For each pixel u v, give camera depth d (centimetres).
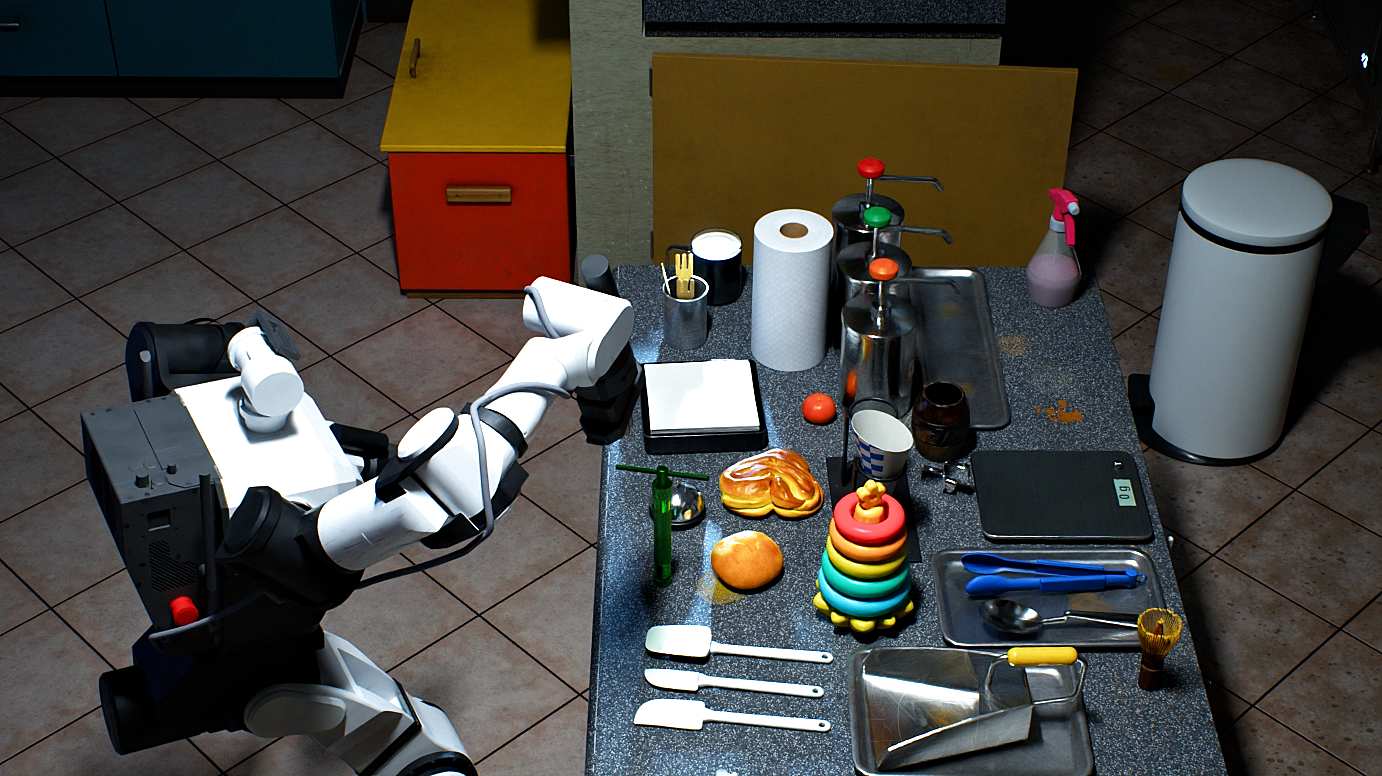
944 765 273.3
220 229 531.6
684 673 284.5
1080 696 280.0
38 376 483.0
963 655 279.9
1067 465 319.1
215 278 514.5
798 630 293.1
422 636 416.9
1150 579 299.6
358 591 427.0
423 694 404.4
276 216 536.6
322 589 250.5
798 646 290.7
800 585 300.4
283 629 274.1
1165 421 462.1
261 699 282.2
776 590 299.5
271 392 257.5
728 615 295.4
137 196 543.6
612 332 245.5
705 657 288.9
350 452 313.4
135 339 278.2
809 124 446.1
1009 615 294.0
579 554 436.2
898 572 287.5
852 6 429.9
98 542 438.2
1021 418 331.0
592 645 292.1
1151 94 588.5
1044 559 304.0
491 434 233.6
